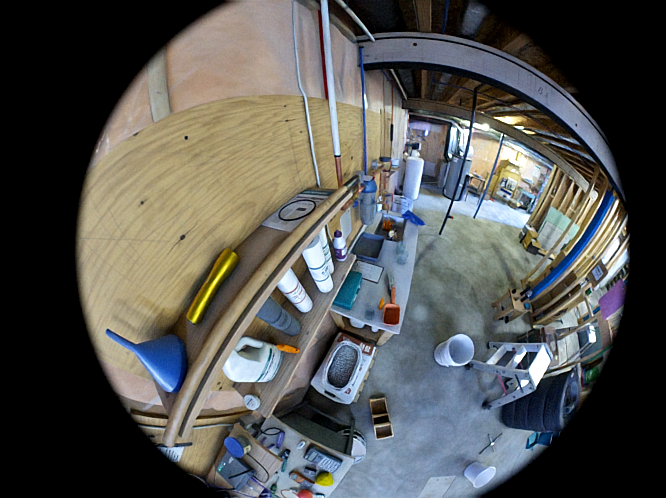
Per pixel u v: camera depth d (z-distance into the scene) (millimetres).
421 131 3928
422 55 300
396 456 452
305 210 381
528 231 1936
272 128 279
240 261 267
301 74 261
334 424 762
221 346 142
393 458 438
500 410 455
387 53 355
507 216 3018
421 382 1017
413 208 3197
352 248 1149
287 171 393
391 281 952
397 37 243
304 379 904
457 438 434
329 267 591
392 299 820
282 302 525
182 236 166
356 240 1195
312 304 524
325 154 537
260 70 158
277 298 493
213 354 122
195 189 170
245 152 245
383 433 622
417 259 2151
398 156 2650
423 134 3976
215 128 152
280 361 364
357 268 1061
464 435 430
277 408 569
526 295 942
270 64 162
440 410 747
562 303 540
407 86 1215
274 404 262
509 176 3063
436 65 321
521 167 2692
